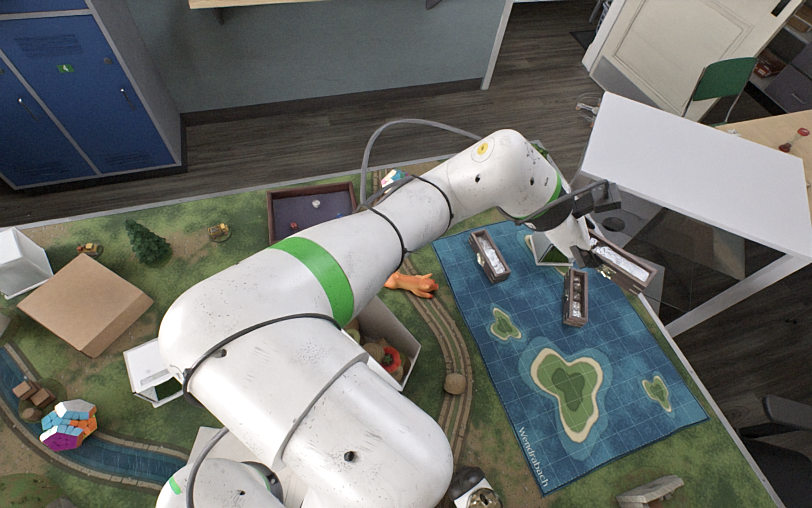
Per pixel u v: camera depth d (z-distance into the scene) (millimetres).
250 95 2520
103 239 1065
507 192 602
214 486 578
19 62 1609
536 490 839
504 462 862
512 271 1123
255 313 340
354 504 295
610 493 849
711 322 2128
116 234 1077
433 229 604
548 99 3049
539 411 924
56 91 1740
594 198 679
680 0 2470
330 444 302
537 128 2855
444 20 2497
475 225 1201
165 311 975
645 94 2855
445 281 1089
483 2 2476
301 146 2554
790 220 1348
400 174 1176
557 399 943
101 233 1074
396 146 2630
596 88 3183
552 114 2956
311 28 2292
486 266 1092
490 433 891
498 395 933
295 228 1119
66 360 895
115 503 765
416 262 1113
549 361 991
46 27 1541
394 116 2788
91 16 1555
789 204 1389
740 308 2191
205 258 1062
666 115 1601
